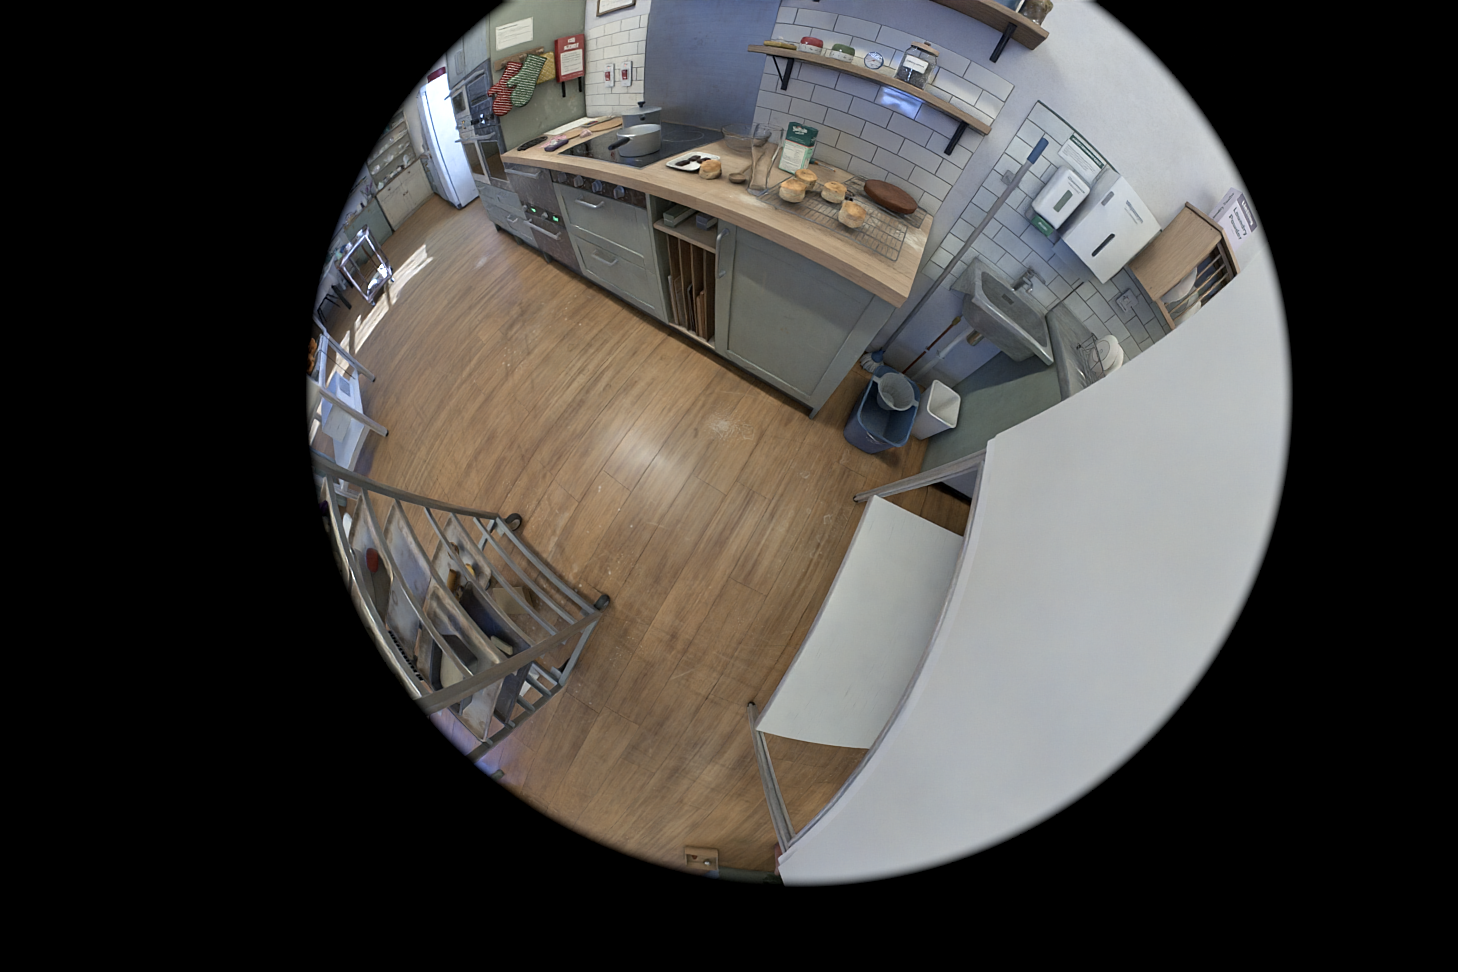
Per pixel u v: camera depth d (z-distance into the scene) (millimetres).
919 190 857
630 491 1072
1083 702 86
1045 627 212
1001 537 398
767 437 1333
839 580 917
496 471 886
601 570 889
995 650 255
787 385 1229
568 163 631
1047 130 438
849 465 1368
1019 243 806
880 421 1511
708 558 1040
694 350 1436
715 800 401
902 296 618
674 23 464
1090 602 175
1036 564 295
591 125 830
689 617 906
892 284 623
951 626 370
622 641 773
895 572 968
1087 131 351
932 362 1462
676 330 1437
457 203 1346
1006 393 1039
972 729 171
